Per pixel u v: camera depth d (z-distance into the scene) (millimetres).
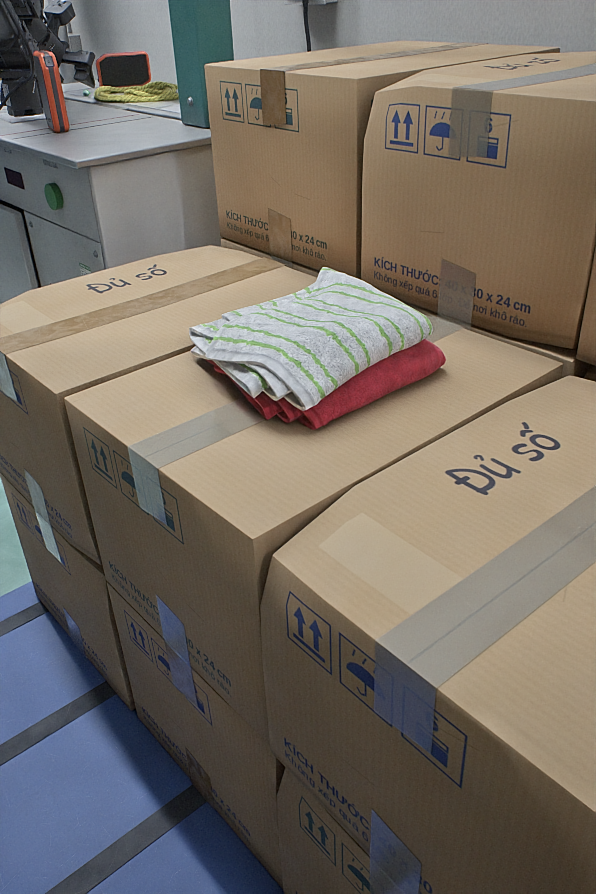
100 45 2123
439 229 821
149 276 1023
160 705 884
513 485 584
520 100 692
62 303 949
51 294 975
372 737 503
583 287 716
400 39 1350
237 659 644
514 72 843
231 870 814
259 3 1585
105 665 1006
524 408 680
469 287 818
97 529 807
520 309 779
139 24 1942
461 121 747
